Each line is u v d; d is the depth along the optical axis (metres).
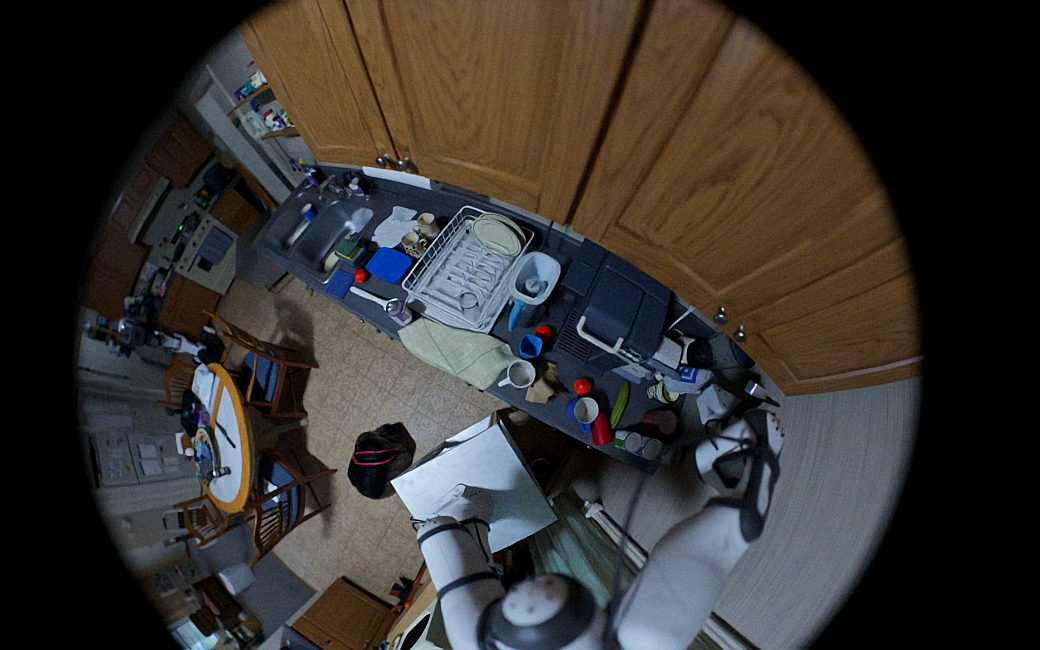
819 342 0.172
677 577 0.132
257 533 0.644
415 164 0.373
